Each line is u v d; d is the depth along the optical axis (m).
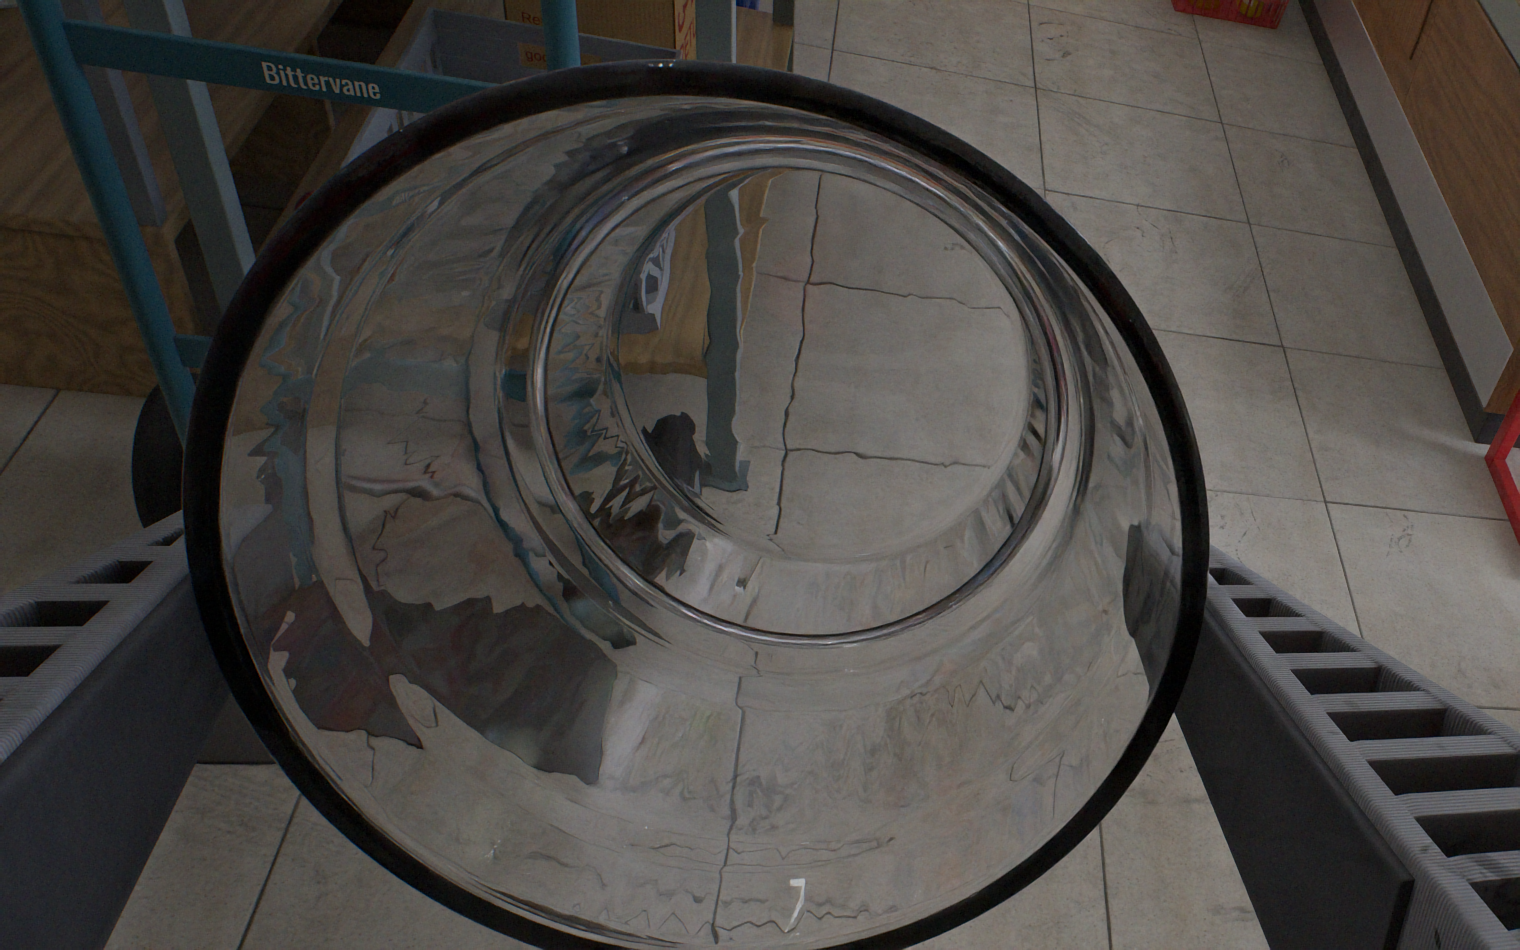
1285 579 1.956
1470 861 0.089
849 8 2.812
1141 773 1.644
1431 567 2.066
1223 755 0.120
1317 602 1.941
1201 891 1.550
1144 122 2.818
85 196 1.481
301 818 1.326
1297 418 2.239
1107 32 3.072
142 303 1.203
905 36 2.793
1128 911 1.506
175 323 1.562
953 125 2.595
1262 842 0.111
